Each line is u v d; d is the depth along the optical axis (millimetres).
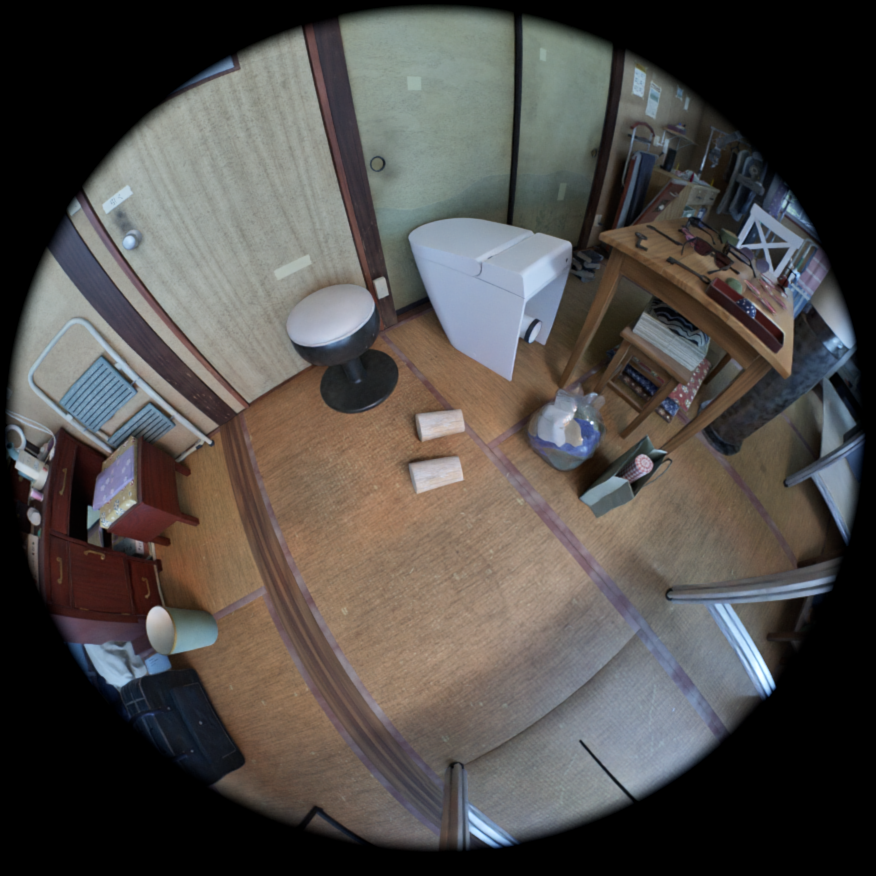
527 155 1017
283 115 477
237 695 611
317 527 945
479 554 871
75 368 536
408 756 528
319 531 938
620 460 816
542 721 565
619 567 793
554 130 931
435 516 946
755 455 911
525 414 1123
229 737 497
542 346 1311
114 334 604
